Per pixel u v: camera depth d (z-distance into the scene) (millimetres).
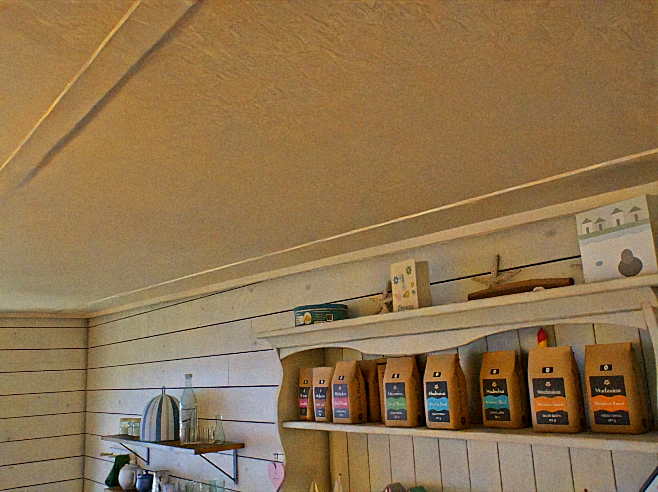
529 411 1548
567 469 1455
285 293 2483
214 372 2888
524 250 1623
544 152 1118
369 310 2079
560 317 1281
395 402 1663
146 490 3035
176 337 3248
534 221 1580
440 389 1549
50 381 4187
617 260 1201
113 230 1655
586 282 1262
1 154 1032
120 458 3500
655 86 848
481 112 920
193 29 662
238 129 955
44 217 1483
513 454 1573
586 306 1229
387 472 1918
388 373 1707
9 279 2525
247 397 2639
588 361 1340
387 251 1992
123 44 675
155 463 3311
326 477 2123
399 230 1785
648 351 1334
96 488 3987
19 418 4023
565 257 1529
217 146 1028
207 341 2971
